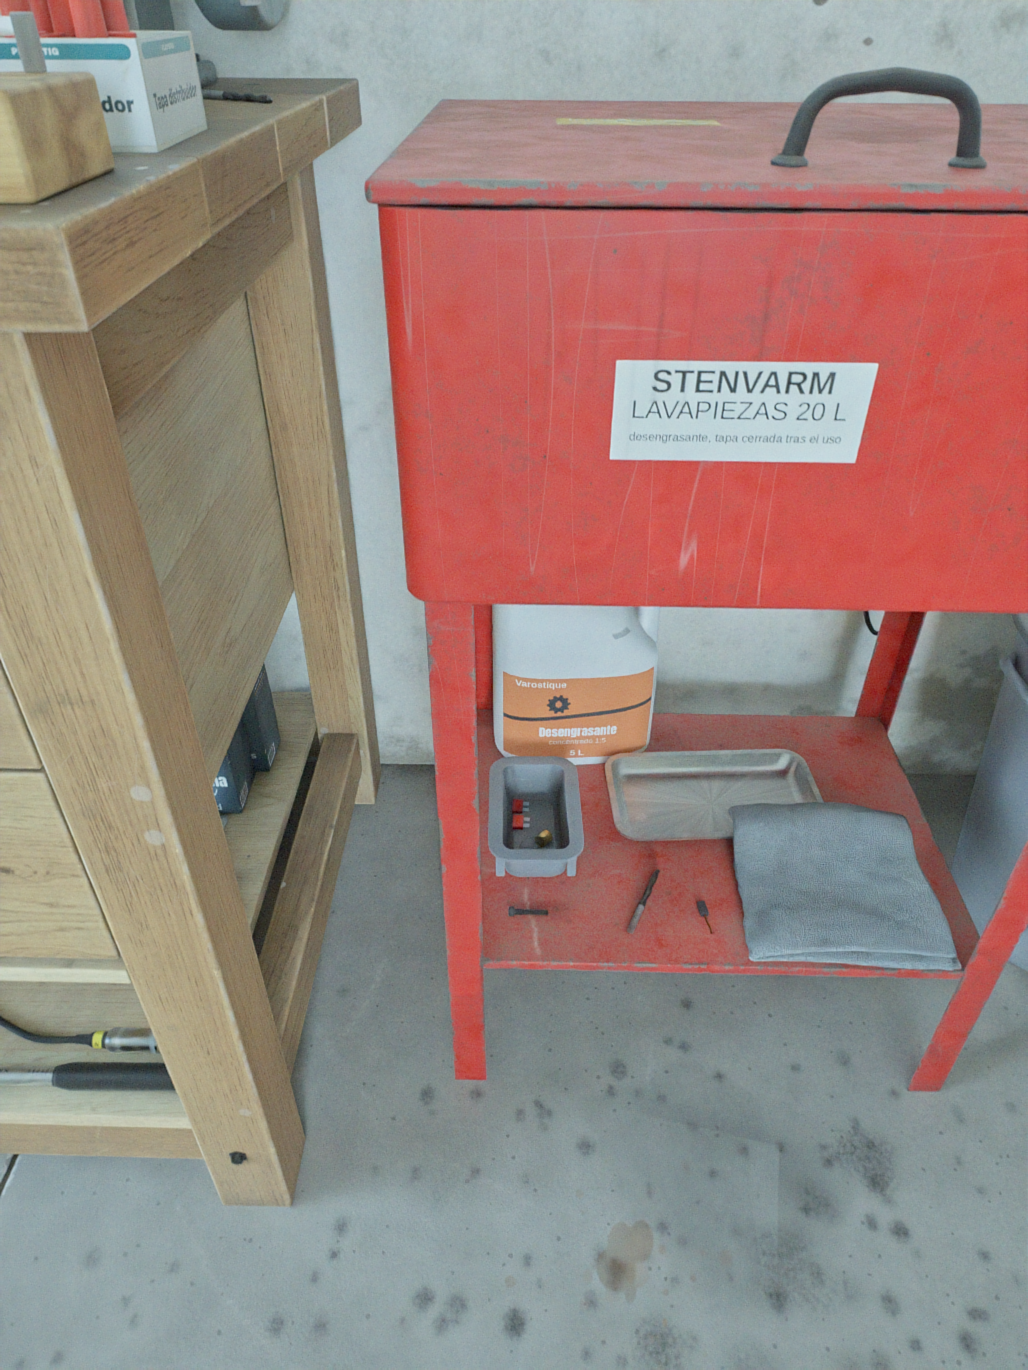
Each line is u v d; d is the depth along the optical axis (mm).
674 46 882
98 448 485
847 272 502
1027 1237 903
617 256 500
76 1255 886
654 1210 921
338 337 1054
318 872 1087
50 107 384
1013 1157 965
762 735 1179
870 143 598
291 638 1307
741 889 965
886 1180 945
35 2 507
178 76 527
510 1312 850
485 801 1081
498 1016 1094
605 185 477
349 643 1200
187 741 618
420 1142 974
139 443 698
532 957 907
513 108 761
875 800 1085
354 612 1187
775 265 501
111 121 487
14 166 367
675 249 498
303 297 943
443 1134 981
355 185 960
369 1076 1033
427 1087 1023
